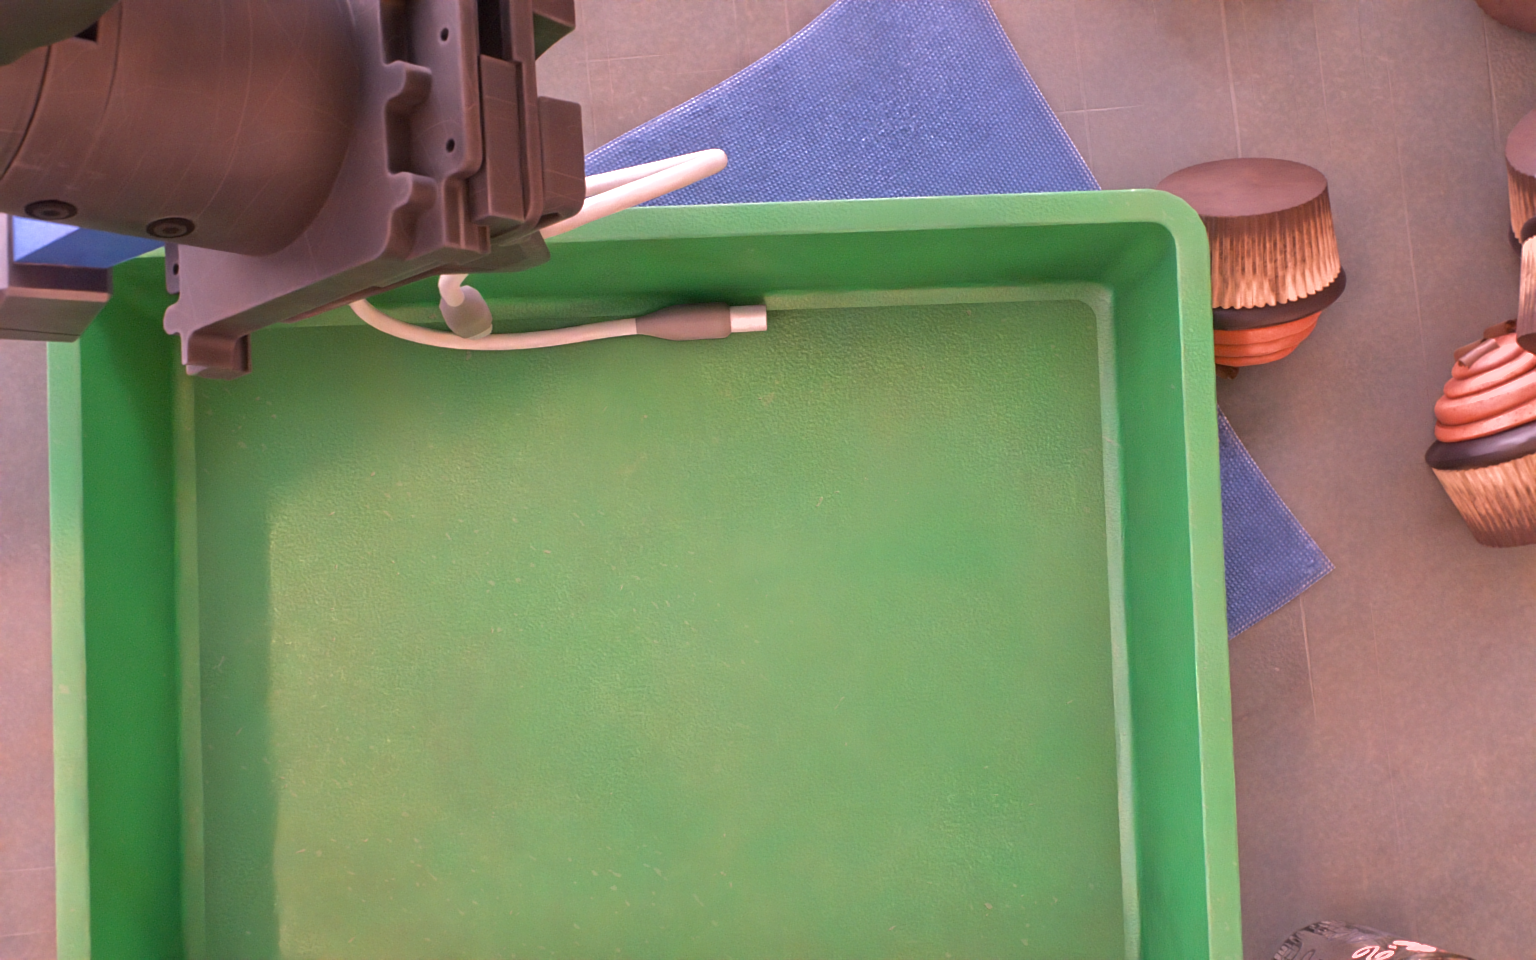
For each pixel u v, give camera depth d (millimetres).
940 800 603
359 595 606
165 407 601
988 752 603
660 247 551
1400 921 608
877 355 610
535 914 601
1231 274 564
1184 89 624
